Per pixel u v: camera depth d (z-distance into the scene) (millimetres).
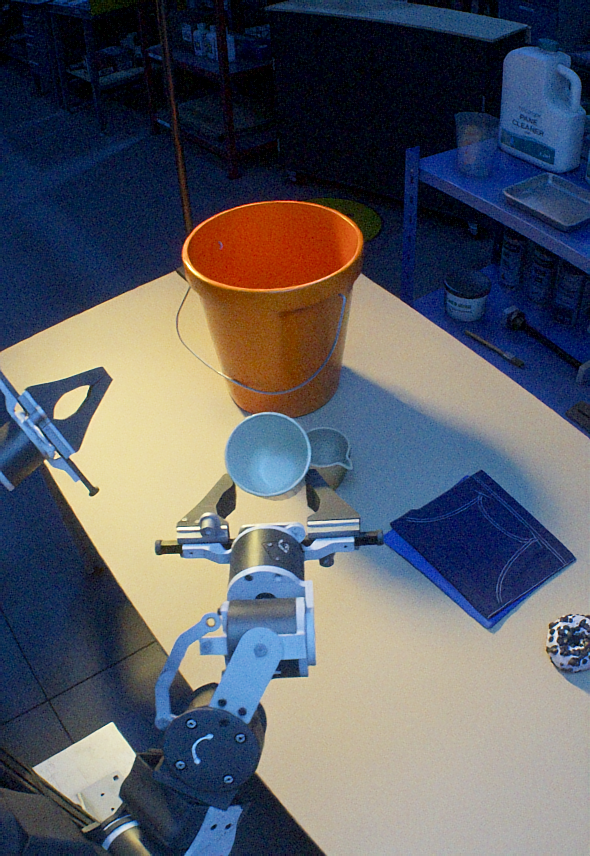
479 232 2870
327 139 2950
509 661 859
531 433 1133
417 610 921
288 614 463
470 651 874
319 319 1022
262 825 1346
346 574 966
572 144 1358
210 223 1095
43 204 3315
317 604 935
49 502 1990
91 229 3079
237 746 435
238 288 956
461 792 739
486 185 1357
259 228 1150
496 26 2362
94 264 2862
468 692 833
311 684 853
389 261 2775
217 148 3320
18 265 2912
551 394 1479
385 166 2877
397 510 1038
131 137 3849
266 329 1011
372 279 2690
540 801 719
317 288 963
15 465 678
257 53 3082
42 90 4825
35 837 351
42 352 1324
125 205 3220
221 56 2874
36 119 4307
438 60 2400
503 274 1727
